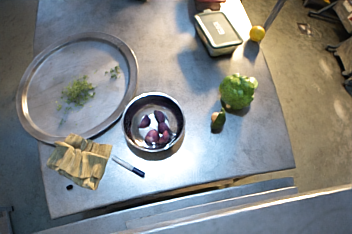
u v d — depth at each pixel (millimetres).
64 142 724
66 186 765
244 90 652
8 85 1470
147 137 752
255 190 862
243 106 734
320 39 1573
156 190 801
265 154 808
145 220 474
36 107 727
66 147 727
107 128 762
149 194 801
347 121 1698
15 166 1580
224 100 737
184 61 744
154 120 768
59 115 739
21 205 1624
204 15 642
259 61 757
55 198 780
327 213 122
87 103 742
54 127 744
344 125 1701
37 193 1623
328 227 123
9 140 1546
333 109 1677
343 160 1741
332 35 1566
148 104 740
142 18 703
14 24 1352
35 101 722
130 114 731
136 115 750
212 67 753
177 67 746
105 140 767
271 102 783
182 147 788
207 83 761
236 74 654
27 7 1326
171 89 757
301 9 1512
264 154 807
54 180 772
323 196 121
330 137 1708
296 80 1627
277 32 1553
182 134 782
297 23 1541
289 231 122
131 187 794
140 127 762
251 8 1504
